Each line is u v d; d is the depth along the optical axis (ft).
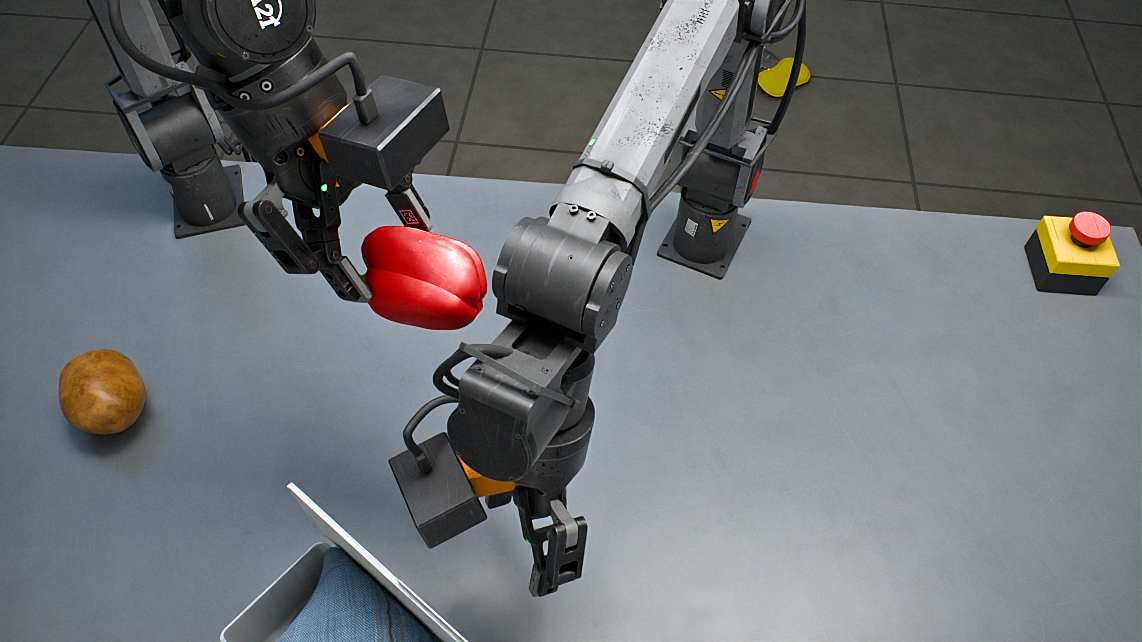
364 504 2.695
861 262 3.303
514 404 1.669
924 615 2.520
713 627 2.492
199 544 2.609
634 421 2.883
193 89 2.954
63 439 2.806
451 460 2.052
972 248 3.355
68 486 2.710
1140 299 3.223
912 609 2.530
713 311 3.155
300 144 1.854
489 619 2.495
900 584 2.574
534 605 2.521
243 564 2.575
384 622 2.164
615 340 3.073
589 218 1.750
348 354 3.019
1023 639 2.483
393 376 2.970
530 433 1.723
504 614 2.504
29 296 3.142
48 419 2.847
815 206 3.470
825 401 2.941
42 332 3.050
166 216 3.381
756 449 2.830
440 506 1.973
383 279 2.020
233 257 3.265
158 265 3.237
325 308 3.133
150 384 2.934
